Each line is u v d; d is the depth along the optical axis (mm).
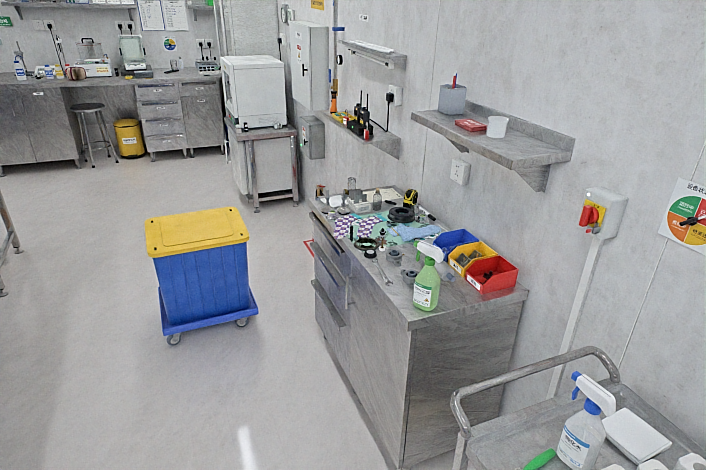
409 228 1951
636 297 1308
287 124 4006
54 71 4659
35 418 2168
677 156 1145
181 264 2376
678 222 1164
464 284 1657
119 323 2745
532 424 1191
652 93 1174
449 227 2109
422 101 2140
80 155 5192
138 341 2615
